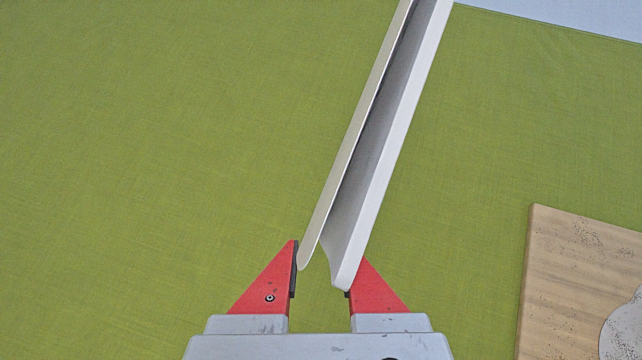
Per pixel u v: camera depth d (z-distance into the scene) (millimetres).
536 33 608
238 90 562
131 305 438
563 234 459
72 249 465
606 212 485
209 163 513
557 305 426
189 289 445
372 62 584
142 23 617
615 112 547
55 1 637
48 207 487
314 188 498
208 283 448
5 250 464
